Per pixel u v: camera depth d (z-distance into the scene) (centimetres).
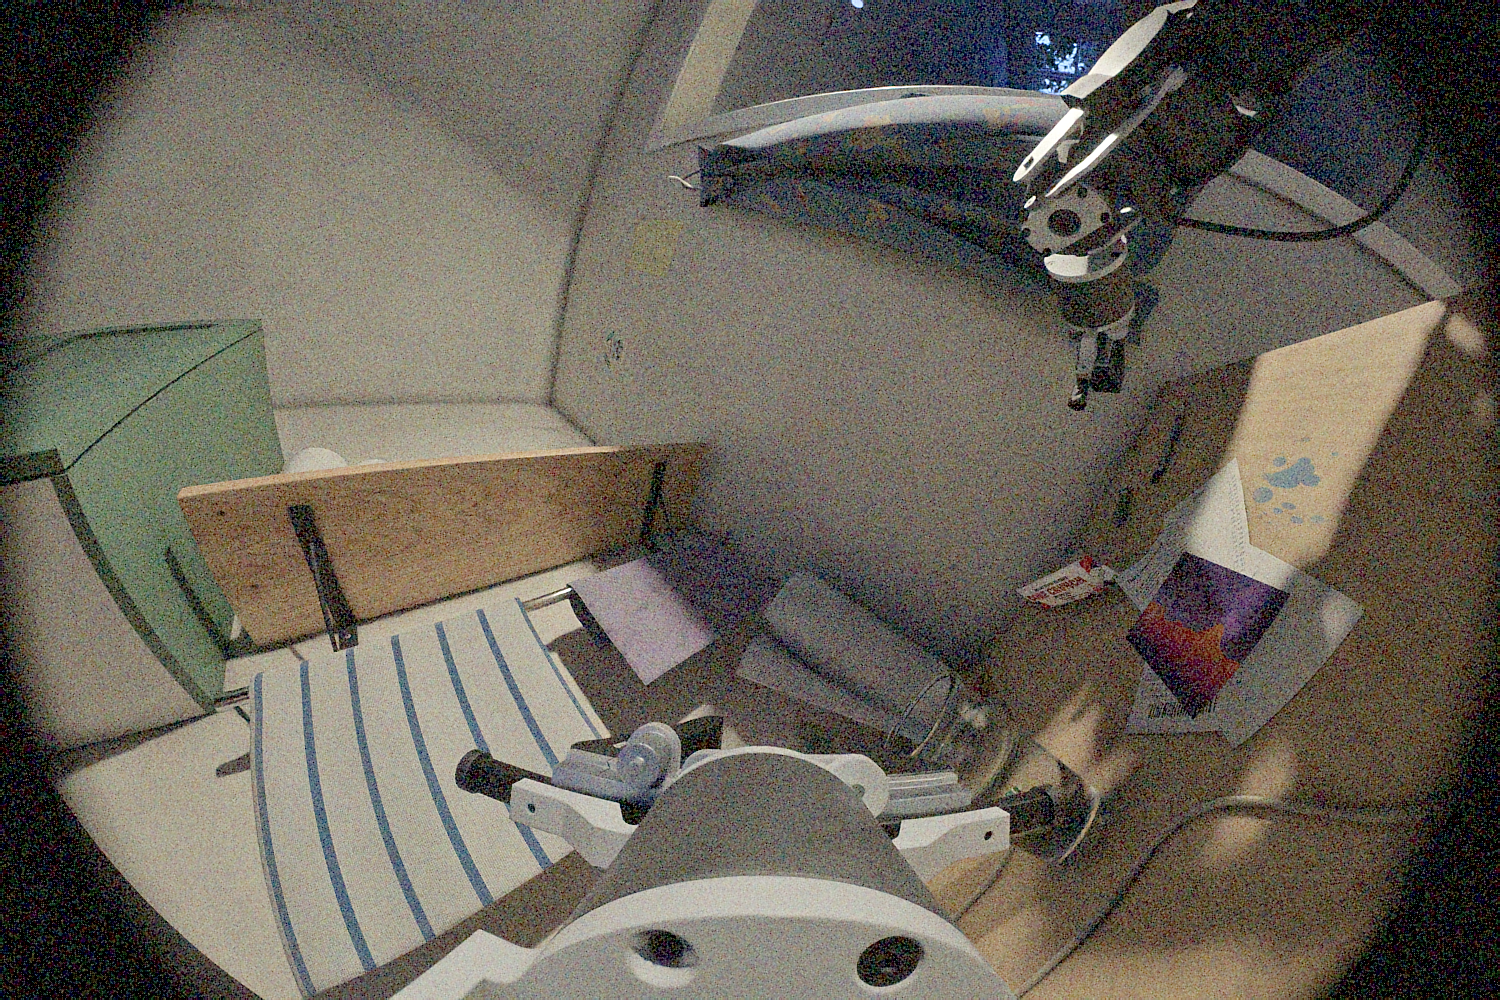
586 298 96.8
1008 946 7.5
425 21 28.7
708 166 51.4
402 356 74.9
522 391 111.2
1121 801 9.2
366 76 28.9
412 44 30.9
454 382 91.0
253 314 37.5
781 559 63.4
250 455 27.2
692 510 77.4
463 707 21.5
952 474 43.2
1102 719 14.5
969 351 39.3
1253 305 16.9
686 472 66.9
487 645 27.2
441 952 9.0
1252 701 5.9
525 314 98.5
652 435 83.0
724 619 41.9
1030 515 37.6
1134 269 22.0
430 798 14.2
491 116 57.1
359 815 10.8
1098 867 7.5
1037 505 36.9
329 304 52.8
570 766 7.3
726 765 5.6
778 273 54.7
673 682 41.3
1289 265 12.5
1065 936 5.9
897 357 45.3
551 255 94.3
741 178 51.2
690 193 64.0
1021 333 35.1
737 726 38.3
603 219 86.9
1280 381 9.2
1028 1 143.4
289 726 11.7
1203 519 14.0
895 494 48.5
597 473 50.2
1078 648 21.8
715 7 50.3
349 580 26.6
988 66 212.7
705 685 42.5
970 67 193.4
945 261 36.4
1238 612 8.7
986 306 37.0
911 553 48.1
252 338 25.9
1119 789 9.9
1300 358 7.6
